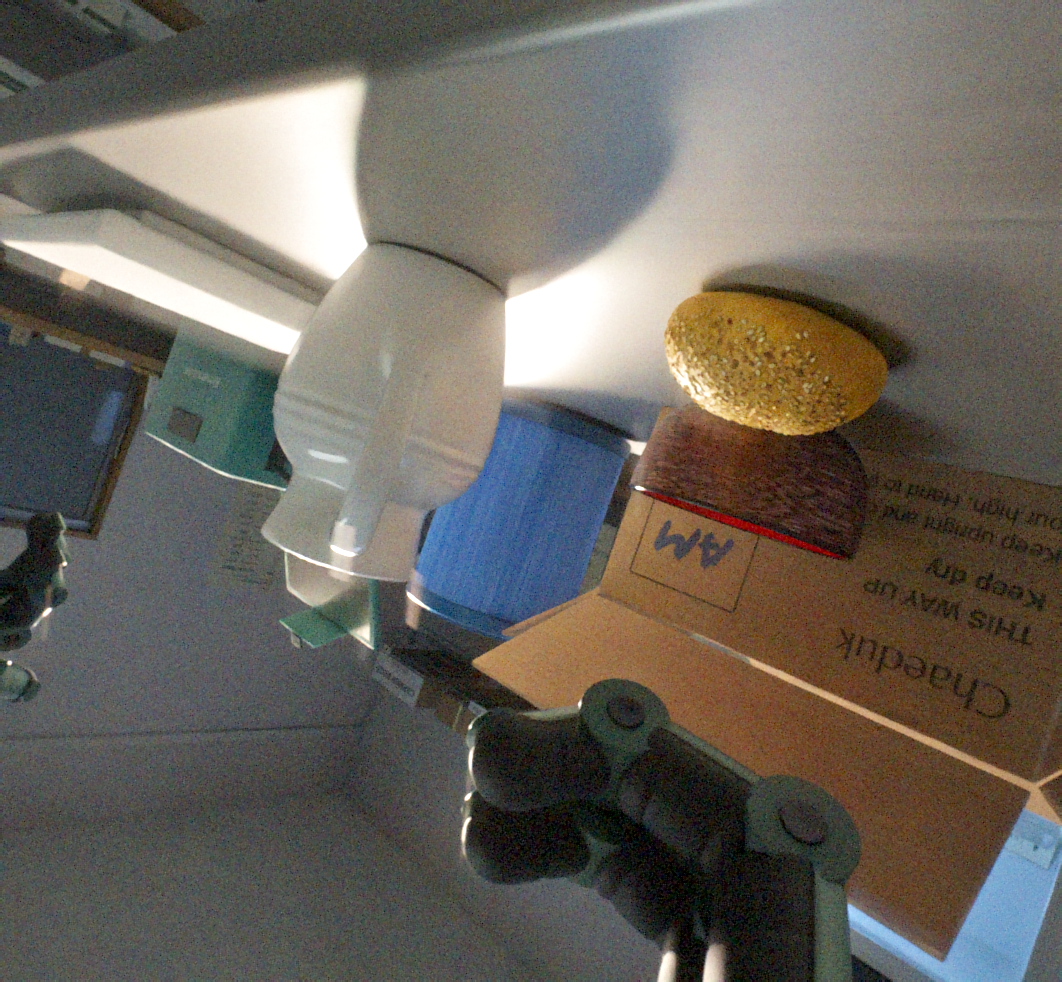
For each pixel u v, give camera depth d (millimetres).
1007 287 178
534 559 713
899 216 163
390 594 3517
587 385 539
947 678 366
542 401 731
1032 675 345
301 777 3394
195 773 2995
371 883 2959
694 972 88
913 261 182
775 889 80
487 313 337
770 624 429
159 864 2639
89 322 2338
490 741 93
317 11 205
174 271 445
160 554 2678
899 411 320
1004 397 256
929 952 266
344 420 309
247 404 962
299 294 527
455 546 723
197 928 2399
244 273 475
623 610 489
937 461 391
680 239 218
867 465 415
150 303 2227
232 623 2953
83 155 372
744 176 169
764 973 72
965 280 182
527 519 709
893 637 386
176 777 2938
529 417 709
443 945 2736
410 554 350
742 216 189
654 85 147
